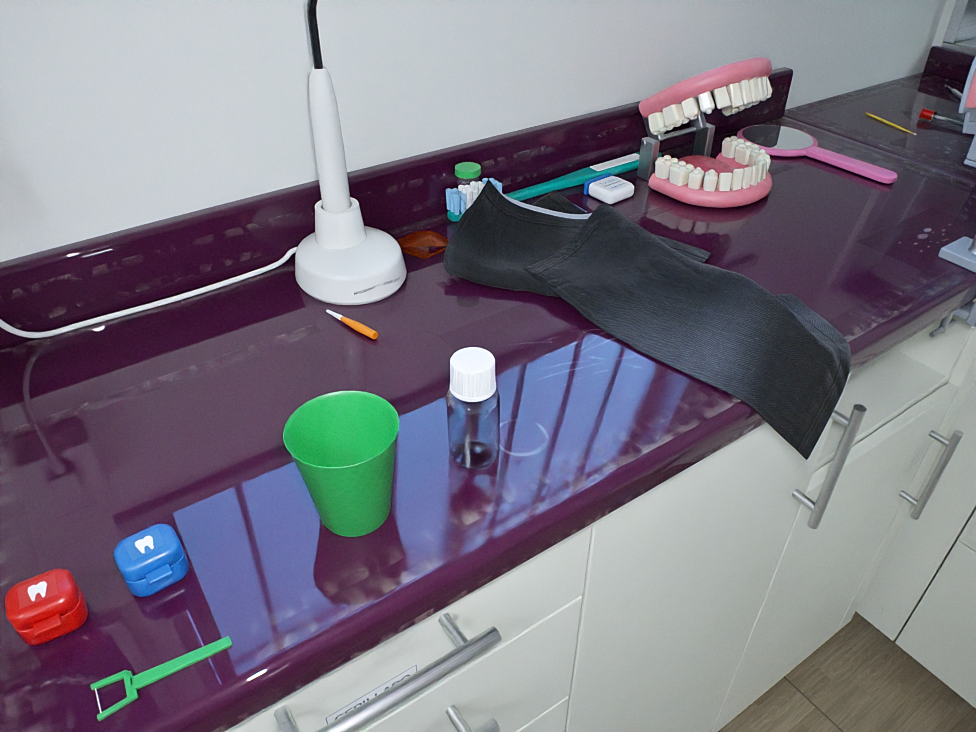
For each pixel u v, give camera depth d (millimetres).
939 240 794
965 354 961
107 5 584
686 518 671
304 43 691
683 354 616
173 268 694
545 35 840
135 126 643
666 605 757
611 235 751
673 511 646
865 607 1357
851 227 818
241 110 689
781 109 1107
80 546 464
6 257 636
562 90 895
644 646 783
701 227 817
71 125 614
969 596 1162
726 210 852
